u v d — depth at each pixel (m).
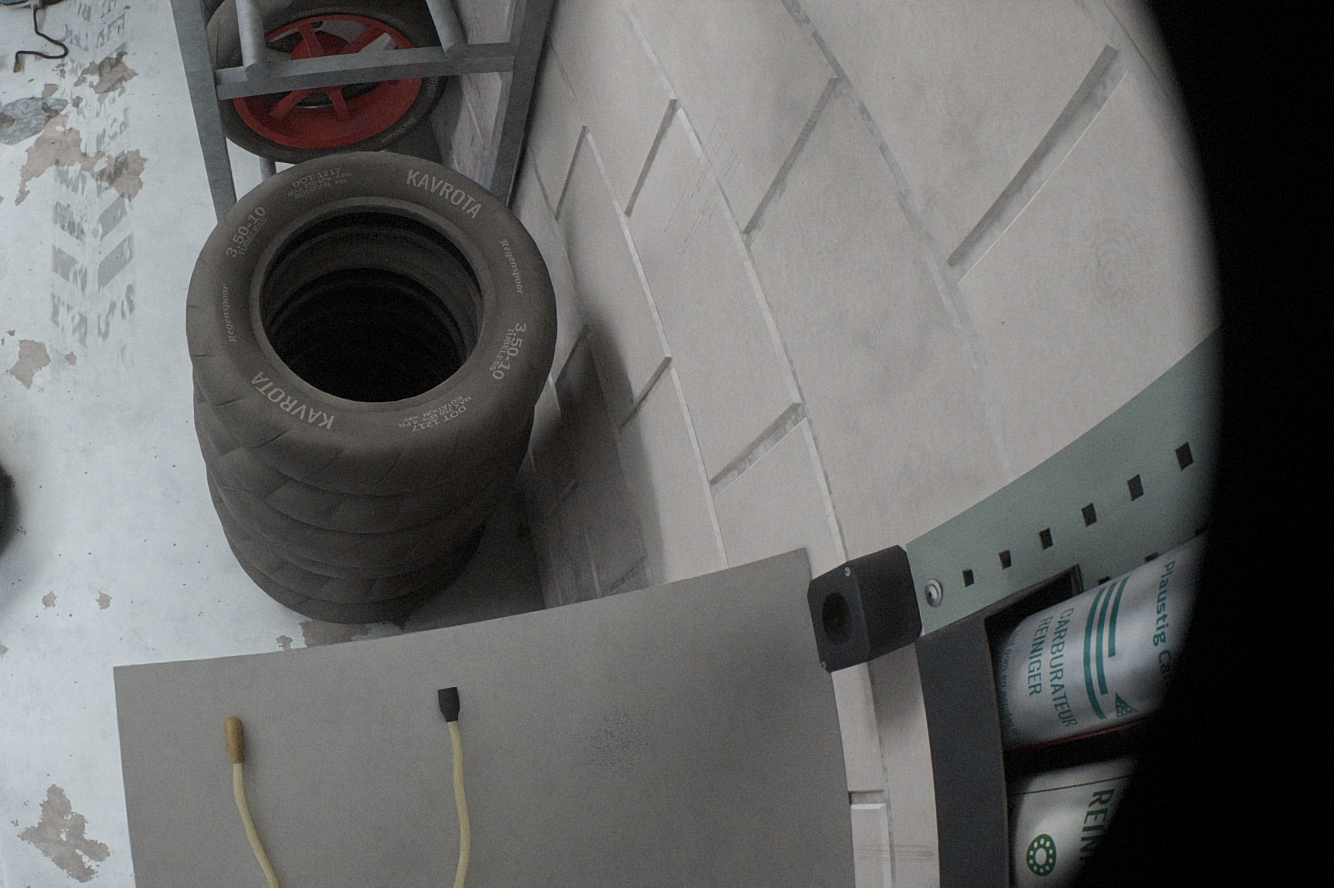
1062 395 0.292
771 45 0.538
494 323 0.942
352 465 0.869
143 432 1.644
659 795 0.517
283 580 1.290
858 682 0.500
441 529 1.043
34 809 1.334
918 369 0.428
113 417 1.661
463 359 1.097
